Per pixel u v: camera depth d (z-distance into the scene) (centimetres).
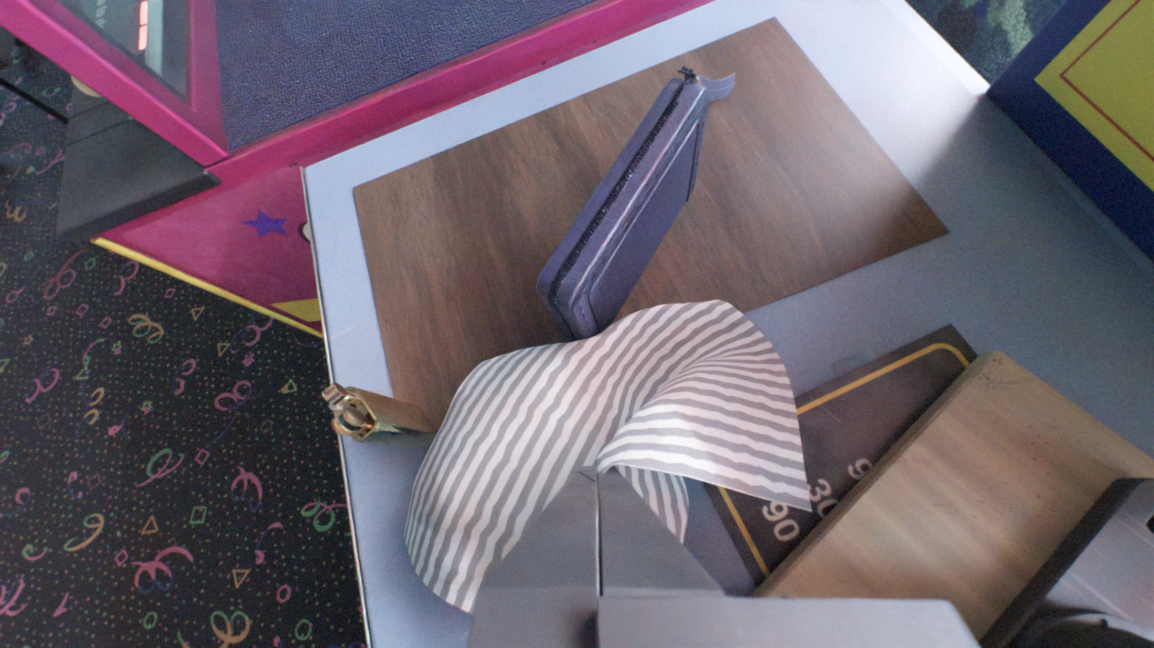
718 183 28.6
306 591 110.9
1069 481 19.3
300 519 117.3
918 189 26.5
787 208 27.3
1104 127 22.9
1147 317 22.4
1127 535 17.6
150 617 114.5
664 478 19.1
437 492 20.5
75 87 50.0
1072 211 24.7
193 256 51.2
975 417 20.7
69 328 151.5
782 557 21.2
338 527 115.0
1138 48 20.6
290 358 134.3
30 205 176.1
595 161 30.6
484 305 28.2
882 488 20.3
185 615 113.4
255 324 140.5
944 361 23.1
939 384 22.7
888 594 19.0
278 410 129.0
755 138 29.3
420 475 22.4
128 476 129.2
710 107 30.7
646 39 33.9
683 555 7.7
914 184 26.7
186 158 43.2
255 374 134.3
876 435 22.4
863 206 26.6
